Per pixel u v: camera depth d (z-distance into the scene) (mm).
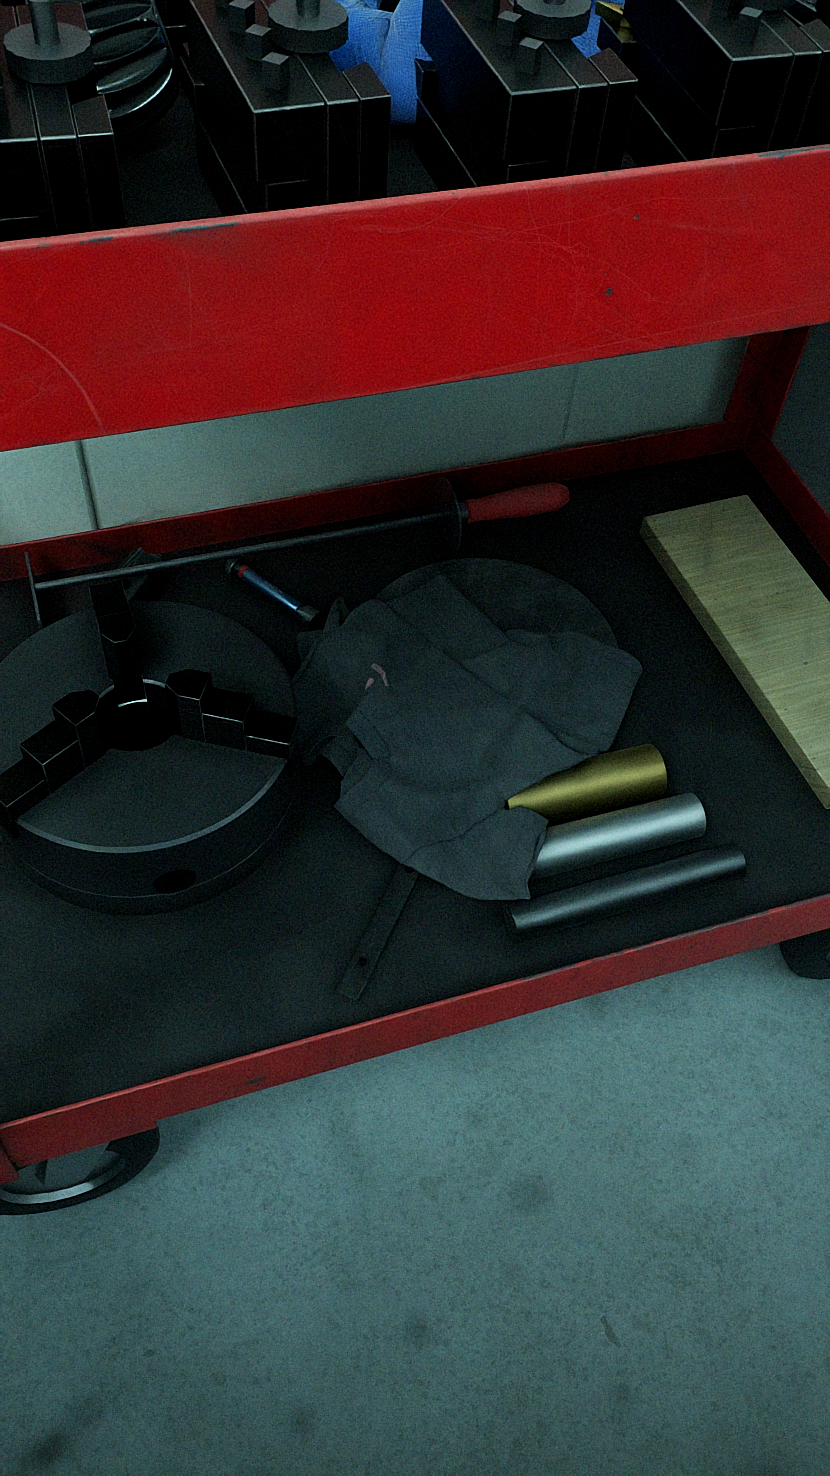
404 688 1063
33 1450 944
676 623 1182
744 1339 1020
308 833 1012
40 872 940
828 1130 1132
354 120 399
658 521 1236
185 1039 898
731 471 1324
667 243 429
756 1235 1071
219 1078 859
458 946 956
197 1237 1044
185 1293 1017
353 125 400
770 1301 1039
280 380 423
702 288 450
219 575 1186
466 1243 1053
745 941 974
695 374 1309
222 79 413
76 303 377
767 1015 1199
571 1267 1046
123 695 988
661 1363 1005
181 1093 859
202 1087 862
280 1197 1068
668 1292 1039
